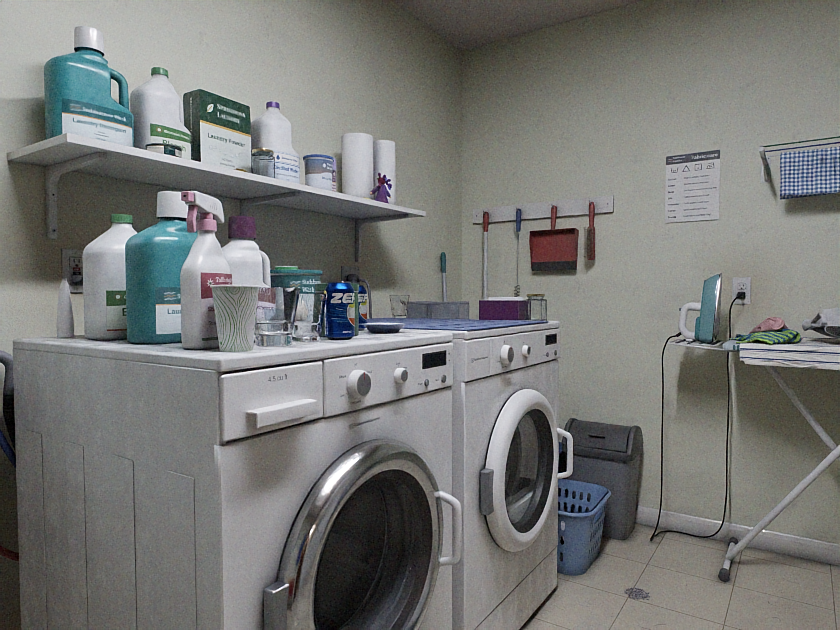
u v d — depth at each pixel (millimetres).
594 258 2739
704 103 2495
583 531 2169
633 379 2702
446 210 3058
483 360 1556
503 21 2819
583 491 2498
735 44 2421
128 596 1017
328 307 1177
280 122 1826
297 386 985
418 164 2829
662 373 2420
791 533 2368
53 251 1463
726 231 2464
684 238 2558
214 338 985
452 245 3116
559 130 2863
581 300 2829
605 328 2768
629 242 2691
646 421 2675
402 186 2721
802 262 2315
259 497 925
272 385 938
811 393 2313
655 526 2657
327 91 2285
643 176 2646
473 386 1520
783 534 2379
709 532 2530
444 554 1412
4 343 1377
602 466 2525
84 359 1080
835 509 2281
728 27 2434
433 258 2959
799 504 2349
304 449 1007
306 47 2185
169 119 1522
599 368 2790
